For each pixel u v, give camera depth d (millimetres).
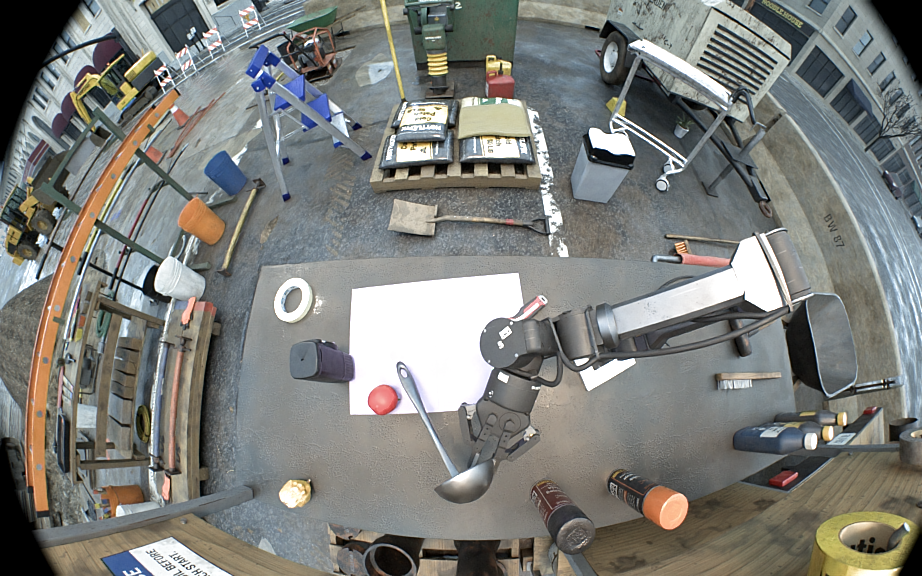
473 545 778
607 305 297
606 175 1492
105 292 1596
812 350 805
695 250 1653
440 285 624
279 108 1213
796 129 1323
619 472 470
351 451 506
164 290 1202
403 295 616
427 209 1694
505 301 611
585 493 477
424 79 2324
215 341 1435
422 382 555
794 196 1575
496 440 519
